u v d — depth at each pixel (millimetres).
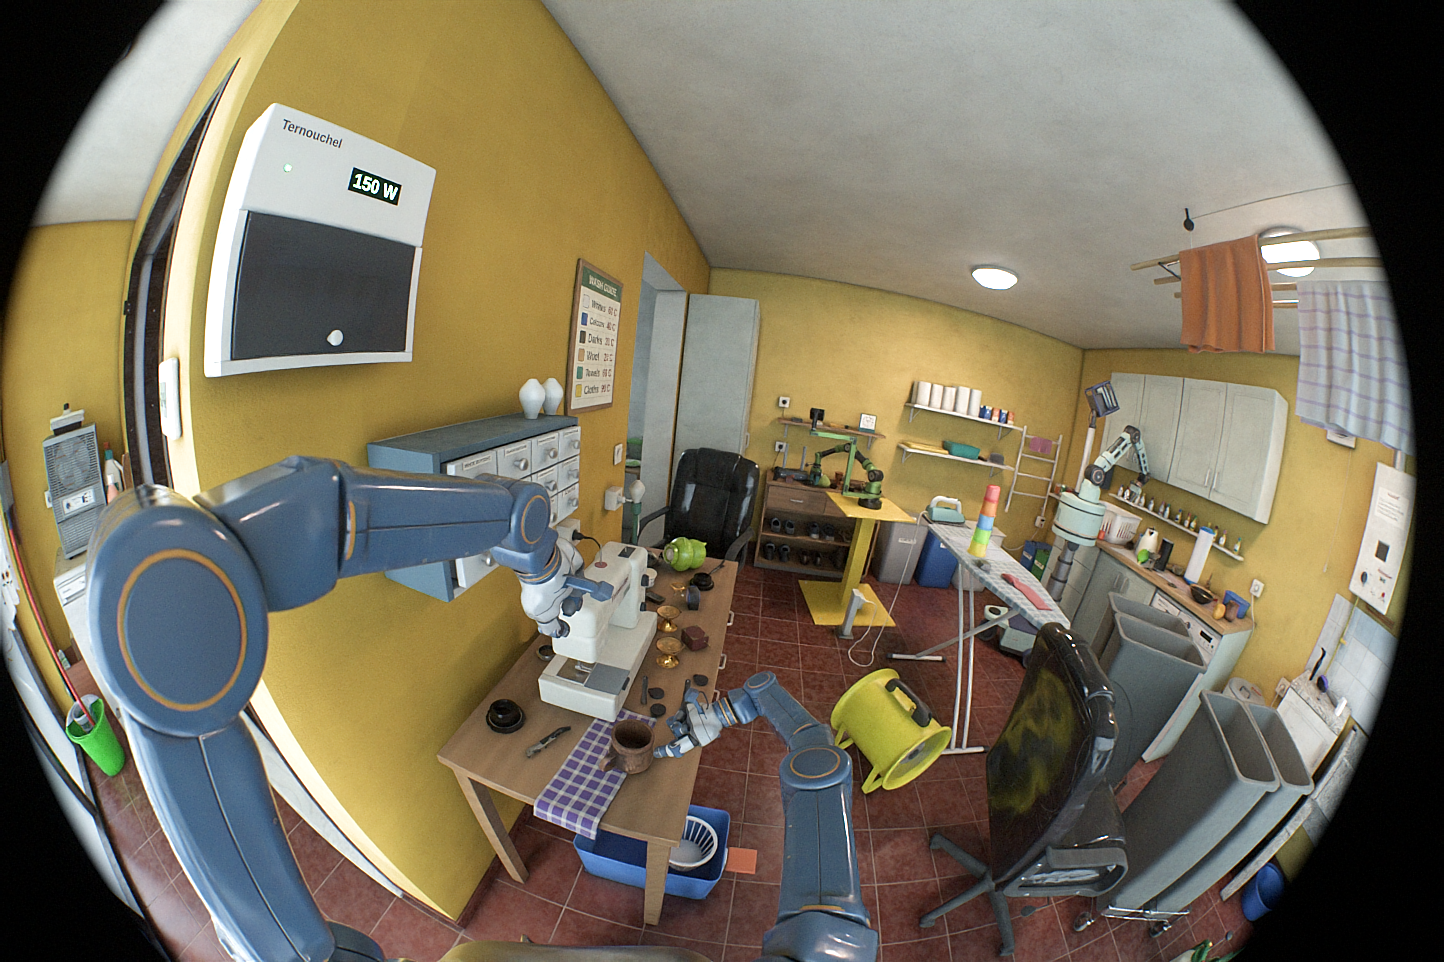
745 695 711
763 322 3260
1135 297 1267
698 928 755
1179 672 702
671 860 849
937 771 1367
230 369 213
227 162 137
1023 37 325
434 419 658
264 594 105
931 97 693
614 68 779
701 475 2405
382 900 542
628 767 662
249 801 65
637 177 1334
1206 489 1145
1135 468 1838
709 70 787
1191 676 654
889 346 3126
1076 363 2775
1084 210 869
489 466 595
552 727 774
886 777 1174
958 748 1457
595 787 640
